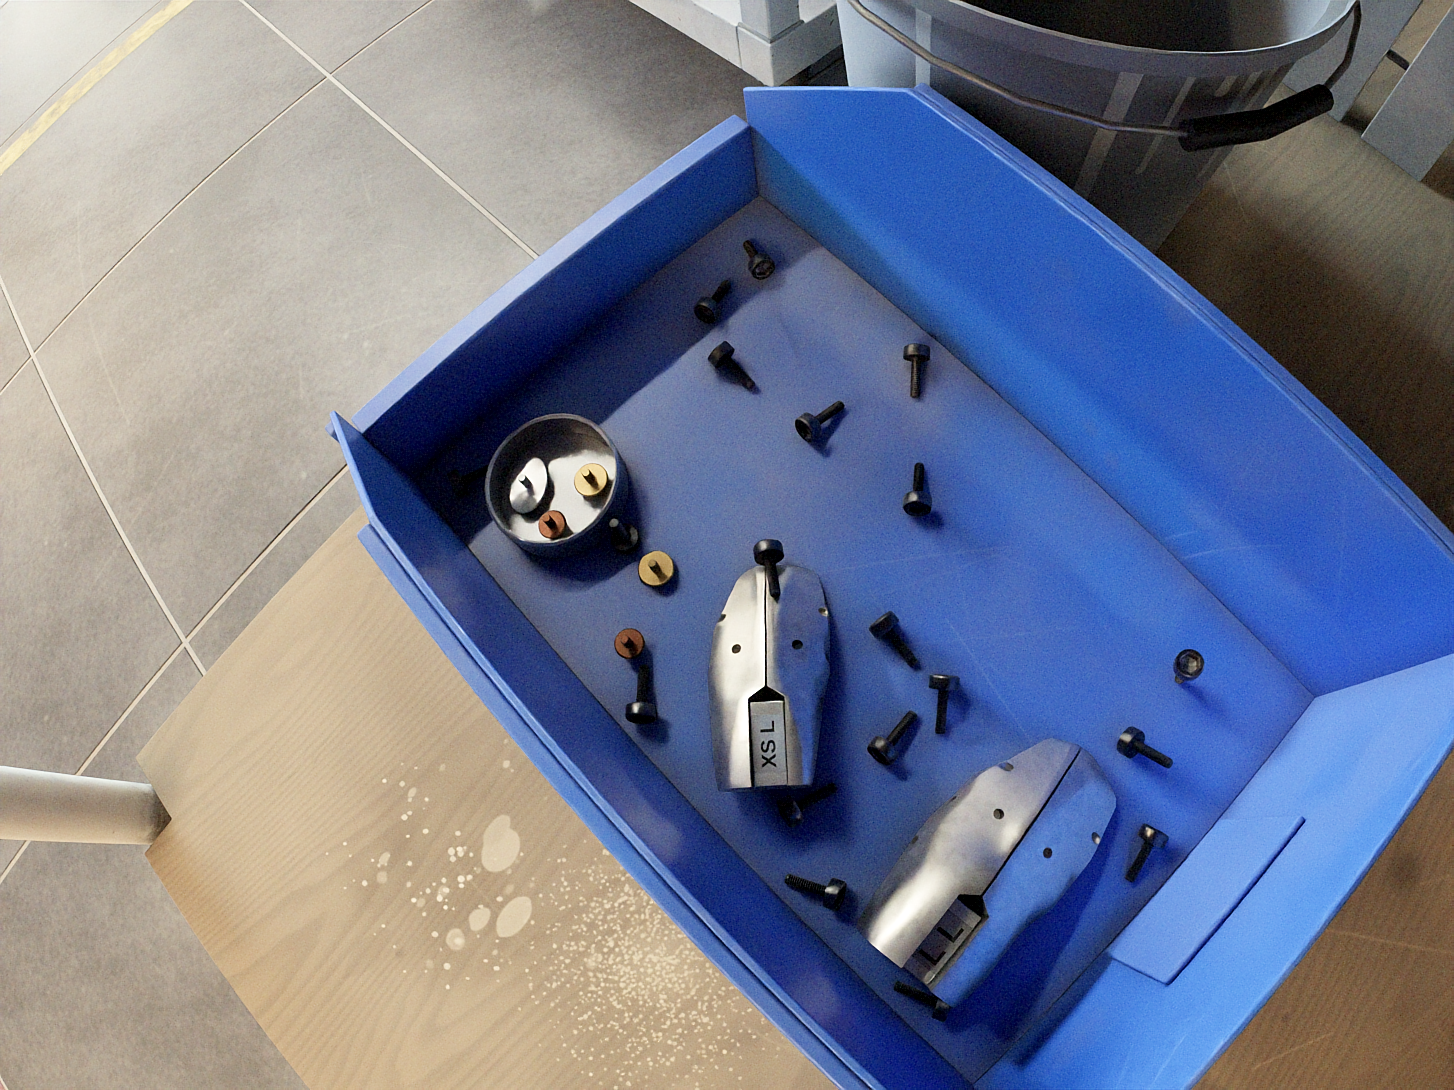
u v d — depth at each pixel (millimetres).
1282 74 366
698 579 504
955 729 485
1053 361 461
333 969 457
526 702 308
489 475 493
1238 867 383
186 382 755
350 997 453
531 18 879
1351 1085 447
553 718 329
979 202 403
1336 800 356
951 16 324
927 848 438
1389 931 471
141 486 725
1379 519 343
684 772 476
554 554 498
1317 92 348
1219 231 595
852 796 475
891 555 509
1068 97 356
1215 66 319
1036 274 413
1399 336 577
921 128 390
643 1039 454
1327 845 330
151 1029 596
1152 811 474
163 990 606
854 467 523
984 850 433
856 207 493
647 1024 456
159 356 763
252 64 875
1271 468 380
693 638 495
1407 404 563
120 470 730
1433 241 603
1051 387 483
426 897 470
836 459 524
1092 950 454
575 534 484
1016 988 449
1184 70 321
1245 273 586
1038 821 443
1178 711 489
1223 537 454
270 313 774
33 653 679
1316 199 608
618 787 332
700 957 467
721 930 284
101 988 602
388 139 832
